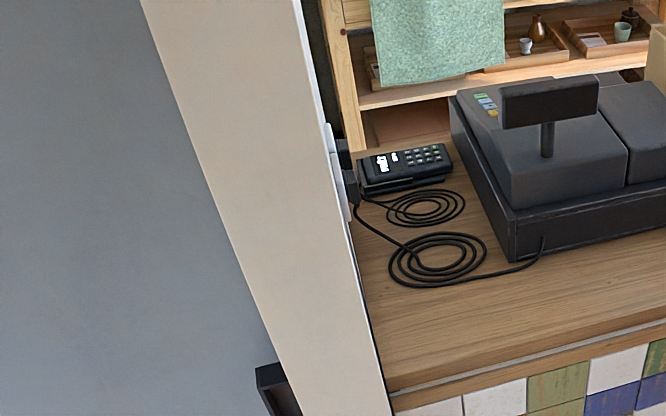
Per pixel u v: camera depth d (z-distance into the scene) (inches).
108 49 20.34
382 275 42.92
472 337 39.74
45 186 22.55
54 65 19.98
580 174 41.78
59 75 20.25
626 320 41.87
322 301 26.64
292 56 19.42
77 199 23.37
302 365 28.78
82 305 26.54
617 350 42.93
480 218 47.17
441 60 88.54
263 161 21.45
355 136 93.20
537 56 98.50
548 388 43.15
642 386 47.46
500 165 41.81
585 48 101.15
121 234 25.06
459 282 42.61
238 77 19.23
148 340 29.13
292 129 21.06
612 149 41.89
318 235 24.34
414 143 53.16
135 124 22.37
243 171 21.42
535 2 89.08
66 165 22.35
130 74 21.16
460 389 39.74
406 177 48.54
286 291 25.60
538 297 42.20
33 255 24.15
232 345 31.24
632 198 43.80
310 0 99.29
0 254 23.57
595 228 44.51
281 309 26.13
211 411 33.85
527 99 37.28
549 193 41.95
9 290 24.73
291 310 26.36
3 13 18.38
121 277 26.37
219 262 27.74
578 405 46.04
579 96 38.41
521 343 39.64
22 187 22.22
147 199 24.49
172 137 23.23
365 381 31.06
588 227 44.20
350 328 28.28
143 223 25.11
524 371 40.81
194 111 19.41
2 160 21.30
